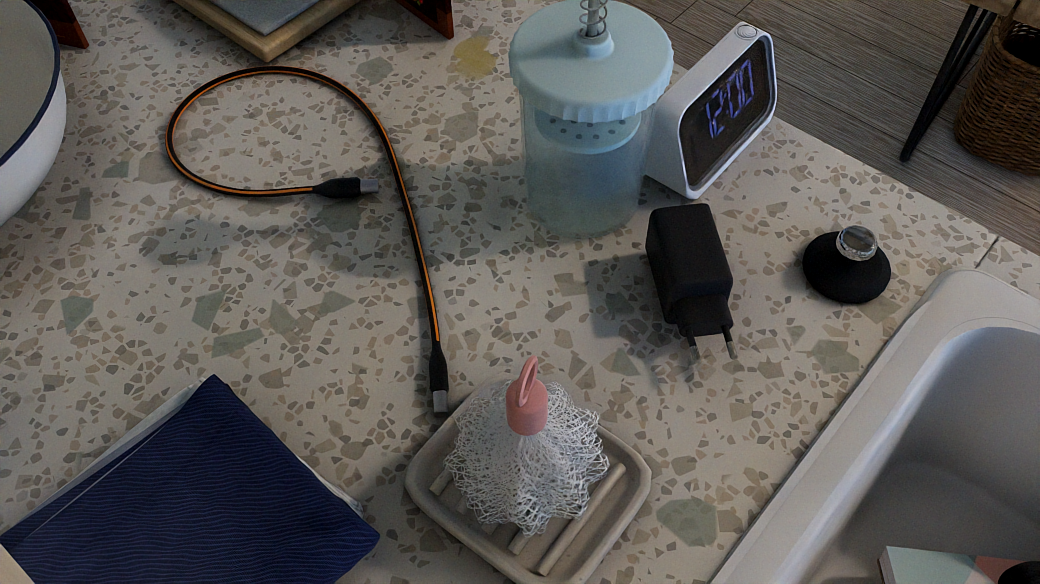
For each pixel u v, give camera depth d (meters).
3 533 0.418
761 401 0.470
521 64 0.454
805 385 0.475
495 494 0.393
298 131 0.583
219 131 0.584
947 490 0.584
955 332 0.488
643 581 0.418
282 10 0.618
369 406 0.471
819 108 1.793
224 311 0.505
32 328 0.500
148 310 0.506
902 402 0.465
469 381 0.479
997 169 1.698
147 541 0.411
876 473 0.534
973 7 1.426
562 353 0.488
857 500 0.523
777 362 0.483
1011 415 0.529
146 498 0.423
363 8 0.651
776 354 0.486
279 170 0.564
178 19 0.646
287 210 0.546
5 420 0.468
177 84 0.609
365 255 0.526
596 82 0.445
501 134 0.580
